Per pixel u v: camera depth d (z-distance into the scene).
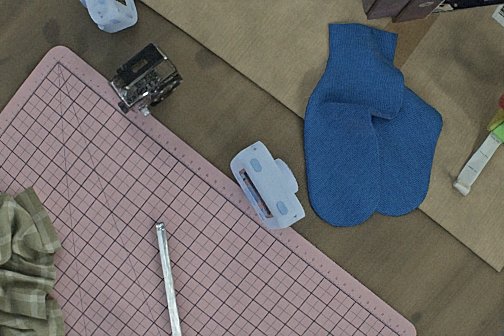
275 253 0.728
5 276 0.717
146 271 0.728
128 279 0.728
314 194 0.729
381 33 0.728
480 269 0.730
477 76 0.732
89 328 0.726
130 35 0.739
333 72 0.725
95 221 0.730
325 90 0.720
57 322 0.719
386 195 0.727
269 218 0.666
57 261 0.728
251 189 0.669
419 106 0.713
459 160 0.729
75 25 0.739
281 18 0.735
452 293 0.729
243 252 0.728
